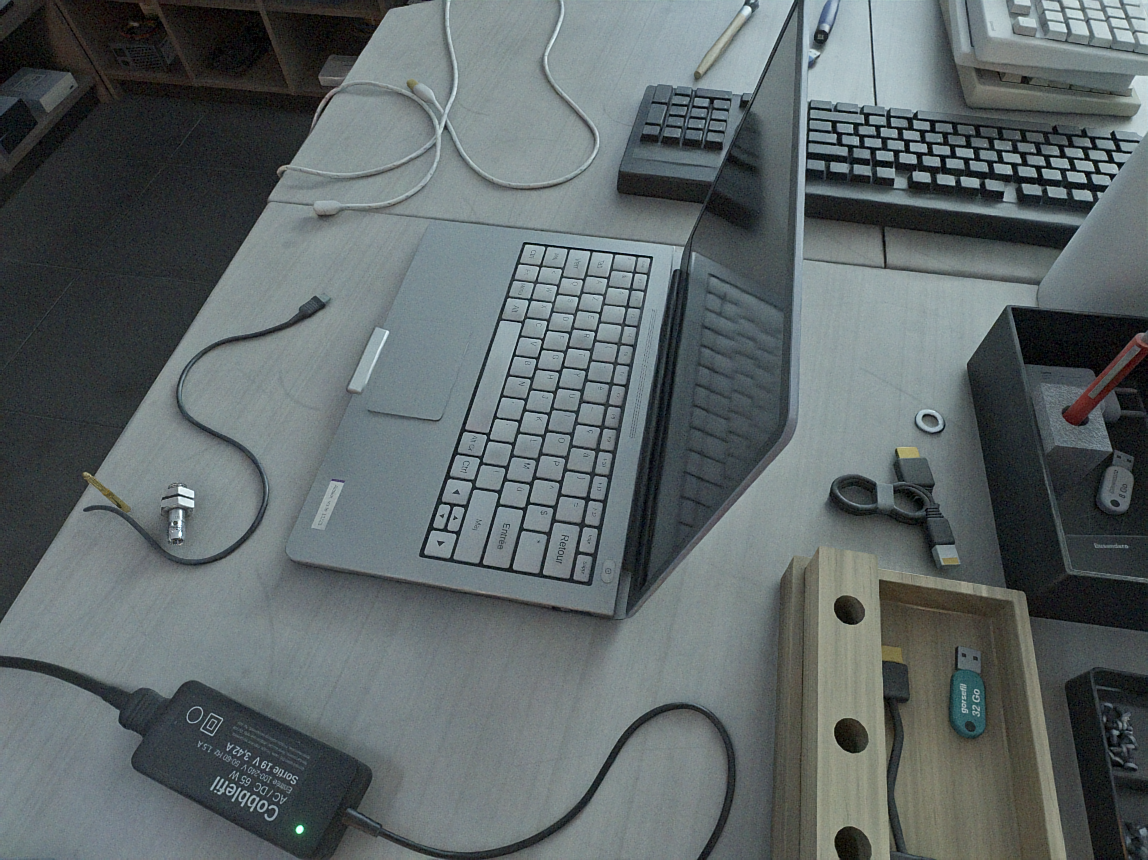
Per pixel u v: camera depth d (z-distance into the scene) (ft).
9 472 5.119
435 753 1.272
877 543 1.468
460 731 1.291
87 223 6.573
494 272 1.867
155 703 1.259
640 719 1.282
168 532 1.475
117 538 1.520
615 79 2.408
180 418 1.688
